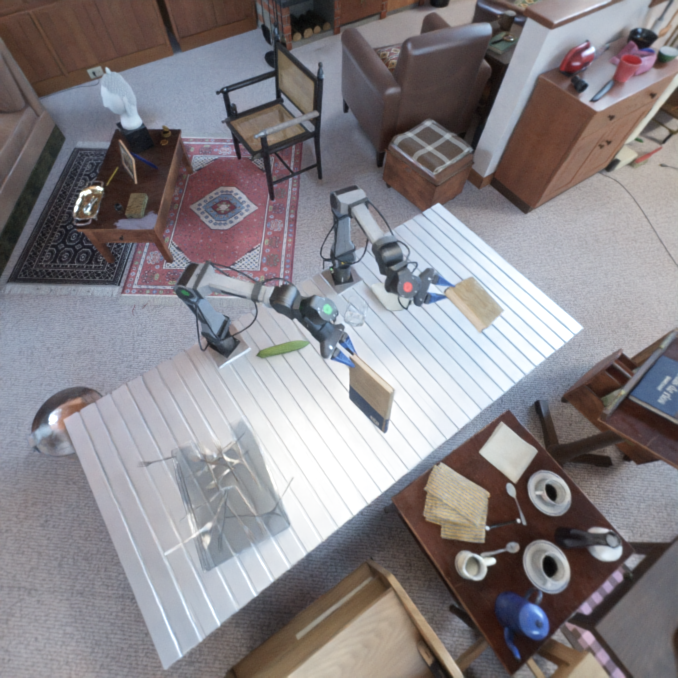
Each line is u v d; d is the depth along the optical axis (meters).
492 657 1.568
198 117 3.173
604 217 2.696
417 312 1.466
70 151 2.966
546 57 2.088
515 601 1.090
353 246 1.377
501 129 2.434
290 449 1.226
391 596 1.040
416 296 1.073
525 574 1.194
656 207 2.745
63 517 1.791
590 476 1.896
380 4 3.805
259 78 2.530
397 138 2.426
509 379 1.356
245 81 2.500
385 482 1.183
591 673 0.992
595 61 2.209
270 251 2.523
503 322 1.449
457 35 2.227
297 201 2.734
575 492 1.305
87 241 2.548
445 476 1.299
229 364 1.373
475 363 1.383
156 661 1.552
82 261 2.472
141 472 1.190
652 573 1.232
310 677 0.965
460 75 2.446
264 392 1.314
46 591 1.658
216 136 3.057
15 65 2.533
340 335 1.018
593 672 0.993
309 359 1.372
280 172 2.870
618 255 2.540
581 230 2.638
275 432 1.263
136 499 1.155
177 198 2.737
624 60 2.090
